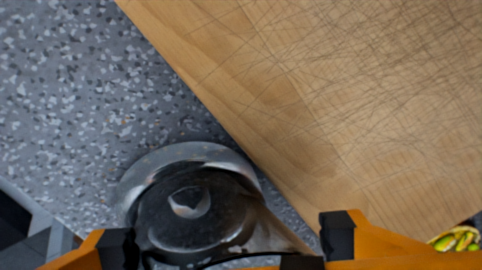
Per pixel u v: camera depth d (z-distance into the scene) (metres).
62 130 0.195
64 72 0.182
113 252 0.138
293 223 0.270
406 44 0.198
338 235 0.137
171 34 0.165
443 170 0.252
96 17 0.174
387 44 0.195
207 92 0.182
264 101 0.192
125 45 0.183
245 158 0.233
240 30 0.172
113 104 0.195
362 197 0.244
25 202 1.039
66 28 0.173
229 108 0.189
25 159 0.197
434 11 0.194
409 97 0.215
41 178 0.204
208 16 0.165
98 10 0.173
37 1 0.165
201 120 0.213
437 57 0.207
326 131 0.211
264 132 0.201
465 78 0.220
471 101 0.229
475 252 0.103
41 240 1.284
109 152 0.207
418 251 0.117
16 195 1.023
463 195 0.270
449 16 0.197
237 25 0.171
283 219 0.265
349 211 0.148
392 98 0.213
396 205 0.256
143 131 0.207
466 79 0.220
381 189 0.245
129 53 0.186
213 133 0.219
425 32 0.198
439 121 0.230
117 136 0.204
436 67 0.210
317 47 0.186
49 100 0.186
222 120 0.192
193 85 0.179
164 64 0.193
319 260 0.102
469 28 0.204
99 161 0.208
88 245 0.138
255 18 0.171
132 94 0.196
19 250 1.280
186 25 0.165
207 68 0.176
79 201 0.217
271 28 0.175
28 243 1.276
